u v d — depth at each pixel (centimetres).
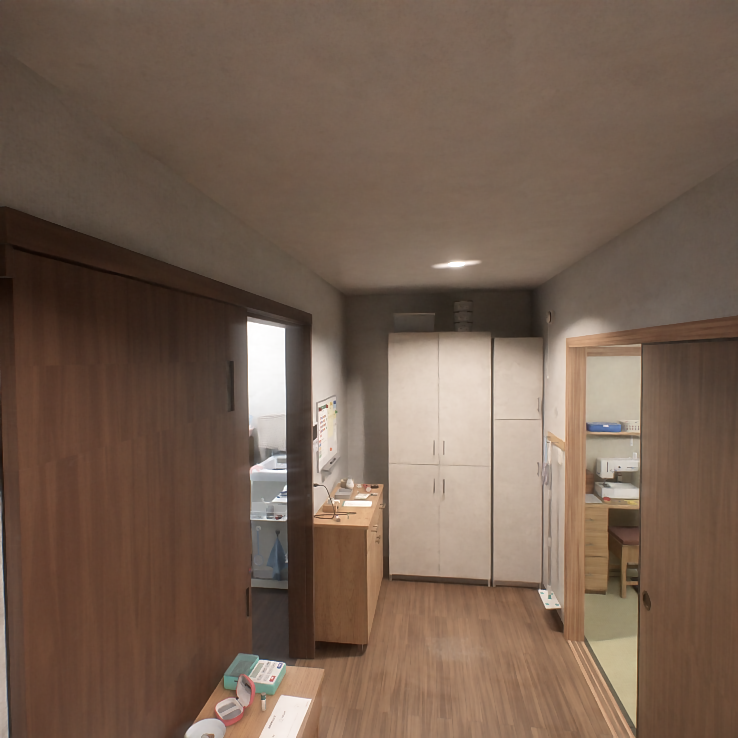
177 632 129.0
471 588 358.7
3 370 79.2
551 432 328.4
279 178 141.1
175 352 128.3
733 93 96.8
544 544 349.3
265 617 320.7
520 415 352.0
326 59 84.8
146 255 122.2
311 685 147.5
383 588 359.6
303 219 183.4
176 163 129.7
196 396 139.8
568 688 250.4
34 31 77.0
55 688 87.1
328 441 333.9
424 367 360.8
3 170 81.3
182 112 102.8
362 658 276.4
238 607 169.9
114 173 109.9
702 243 145.7
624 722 226.5
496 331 396.9
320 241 218.6
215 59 84.6
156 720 119.1
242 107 100.9
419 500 364.9
